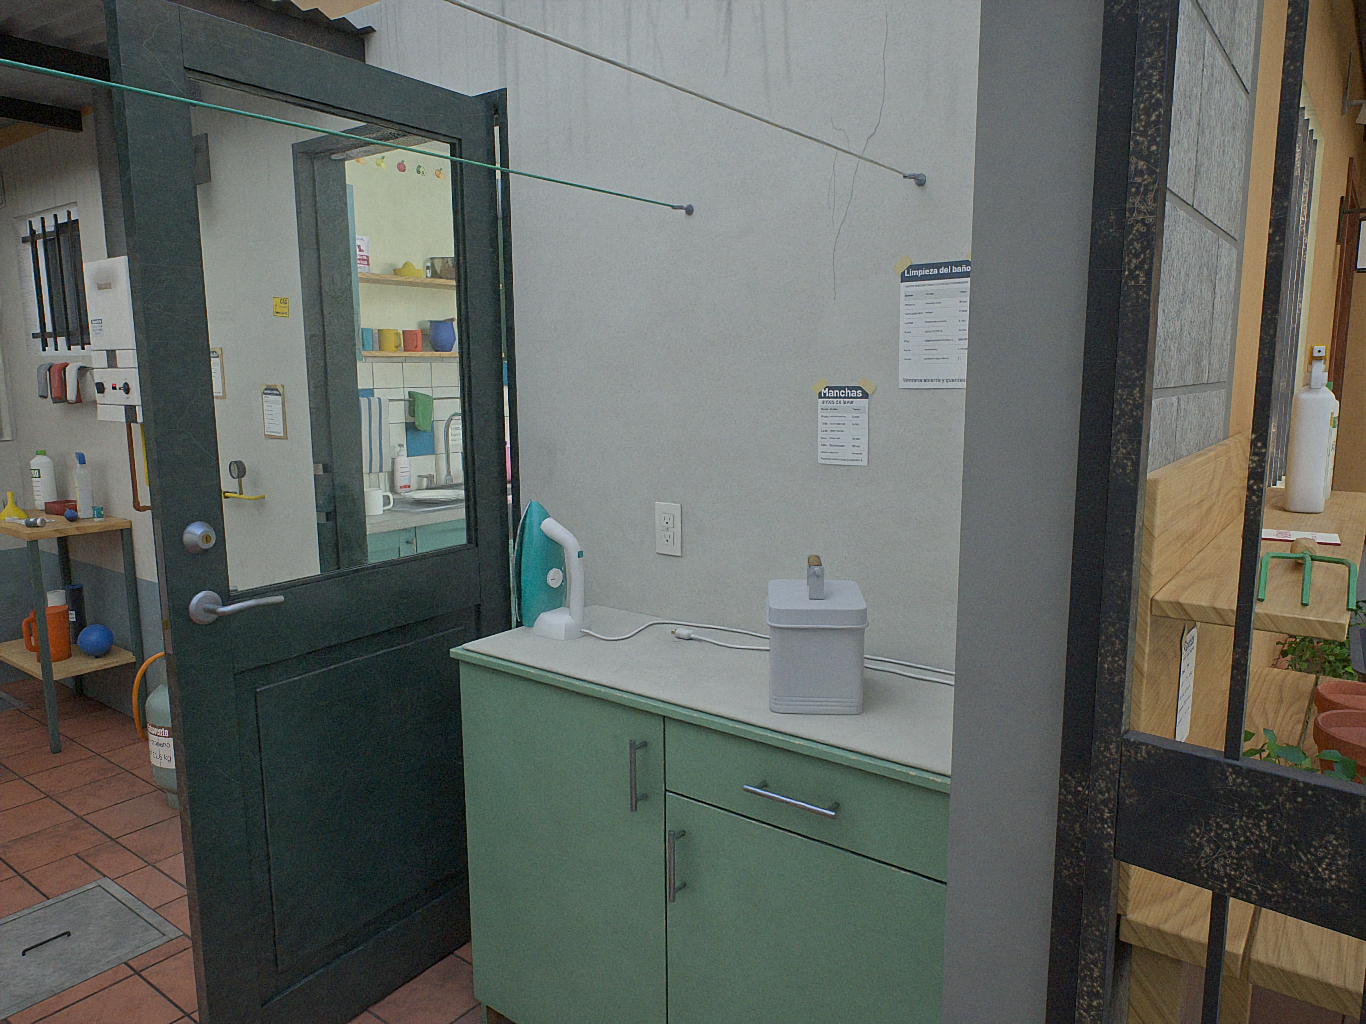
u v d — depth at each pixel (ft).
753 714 4.955
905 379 5.540
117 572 12.566
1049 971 3.121
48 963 7.522
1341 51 8.571
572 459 7.258
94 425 12.422
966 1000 3.430
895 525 5.701
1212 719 4.664
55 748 11.633
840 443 5.850
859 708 4.933
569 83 6.804
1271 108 5.026
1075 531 2.894
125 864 9.021
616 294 6.788
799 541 6.123
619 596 7.141
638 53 6.405
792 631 4.882
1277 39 4.979
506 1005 6.452
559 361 7.210
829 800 4.662
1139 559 2.737
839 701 4.919
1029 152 2.932
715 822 5.123
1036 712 3.141
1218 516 4.209
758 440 6.215
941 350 5.388
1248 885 2.593
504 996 6.453
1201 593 3.134
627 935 5.648
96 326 10.883
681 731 5.188
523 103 7.099
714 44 6.039
